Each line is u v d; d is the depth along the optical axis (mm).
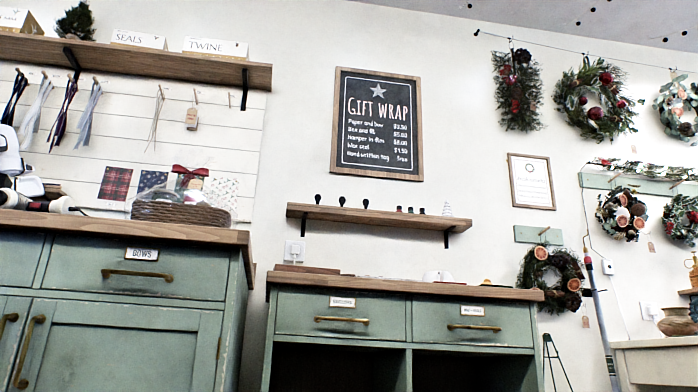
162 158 1951
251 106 2104
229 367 1150
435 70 2360
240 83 2109
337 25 2374
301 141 2100
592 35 2595
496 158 2221
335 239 1956
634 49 2630
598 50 2585
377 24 2415
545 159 2251
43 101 1921
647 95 2516
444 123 2250
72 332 1046
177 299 1102
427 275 1663
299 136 2108
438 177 2136
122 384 1023
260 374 1721
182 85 2092
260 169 2021
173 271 1121
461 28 2491
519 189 2172
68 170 1873
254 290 1830
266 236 1917
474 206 2109
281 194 1994
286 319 1356
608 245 2139
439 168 2155
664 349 1688
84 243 1114
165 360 1053
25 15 1920
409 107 2239
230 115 2072
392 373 1495
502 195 2152
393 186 2086
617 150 2348
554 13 2453
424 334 1398
